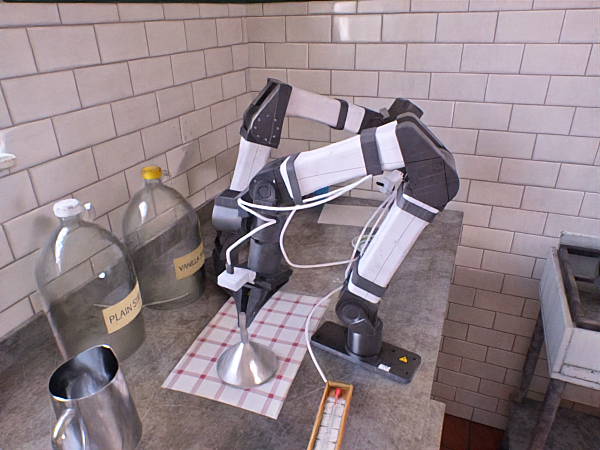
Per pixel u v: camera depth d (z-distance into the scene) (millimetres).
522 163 1262
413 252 1150
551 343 1051
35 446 658
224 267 1013
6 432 681
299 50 1374
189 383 760
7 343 796
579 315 949
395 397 724
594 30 1070
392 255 688
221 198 726
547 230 1314
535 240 1340
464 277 1485
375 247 691
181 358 818
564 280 1276
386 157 615
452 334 1601
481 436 1676
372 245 703
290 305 954
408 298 969
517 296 1442
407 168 599
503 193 1319
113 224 1010
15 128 762
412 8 1203
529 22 1114
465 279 1487
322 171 654
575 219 1270
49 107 815
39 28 774
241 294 738
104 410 588
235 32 1353
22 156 781
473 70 1209
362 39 1287
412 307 940
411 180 605
